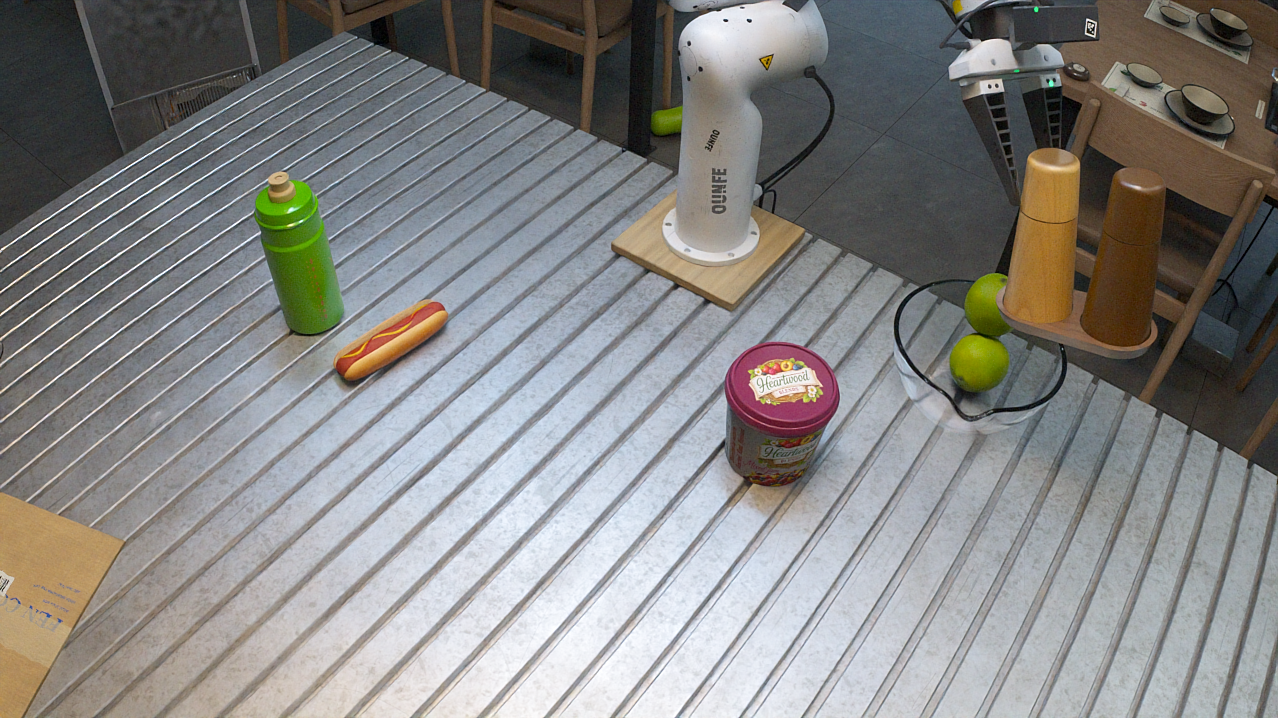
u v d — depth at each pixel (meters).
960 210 2.675
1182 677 0.816
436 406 1.023
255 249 1.191
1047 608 0.873
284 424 0.996
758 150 1.094
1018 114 3.077
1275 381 2.256
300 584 0.873
